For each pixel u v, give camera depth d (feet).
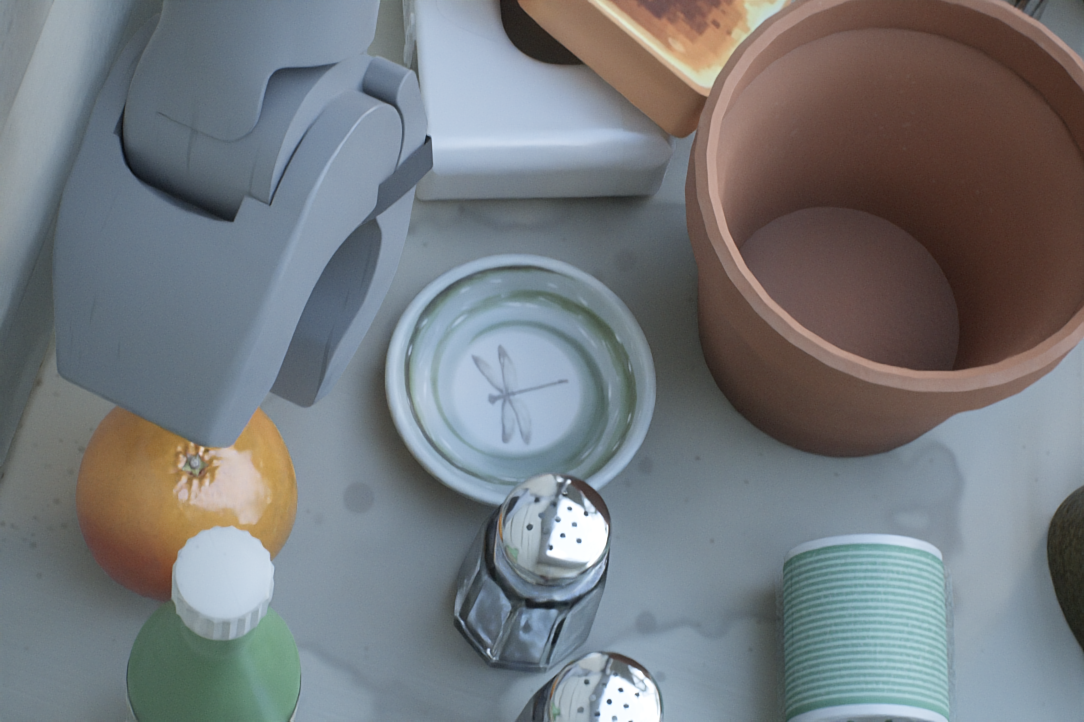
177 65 3.029
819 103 3.524
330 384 3.307
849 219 3.728
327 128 3.040
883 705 3.339
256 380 3.115
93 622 3.462
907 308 3.695
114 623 3.465
